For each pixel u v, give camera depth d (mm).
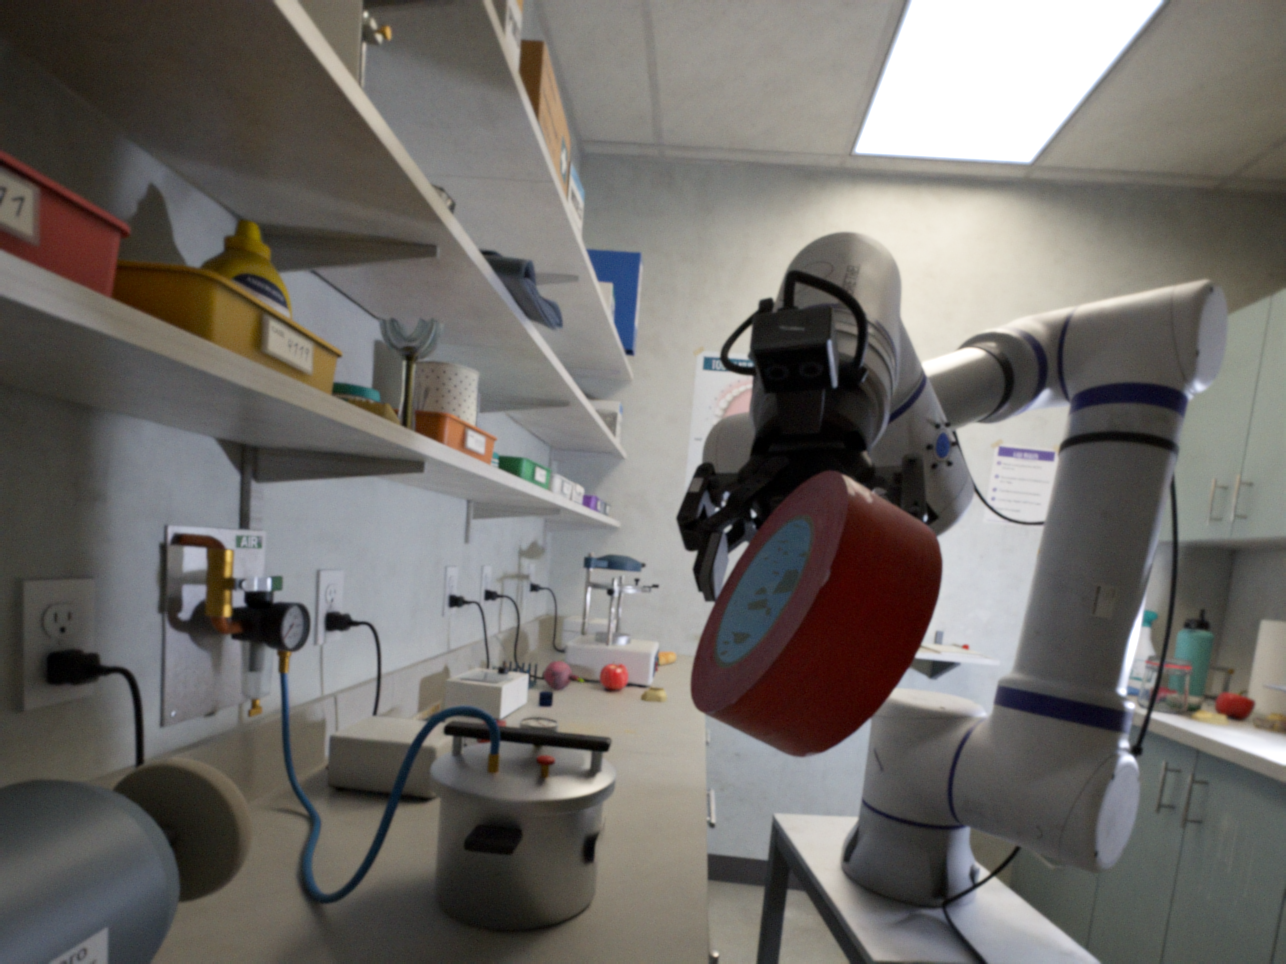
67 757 625
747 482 409
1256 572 2266
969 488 598
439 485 1183
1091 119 1970
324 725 1029
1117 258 2303
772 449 432
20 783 369
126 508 662
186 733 771
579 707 1546
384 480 1180
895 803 988
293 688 970
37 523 575
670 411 2445
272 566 896
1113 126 1991
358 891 680
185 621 747
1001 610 2435
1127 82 1816
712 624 366
